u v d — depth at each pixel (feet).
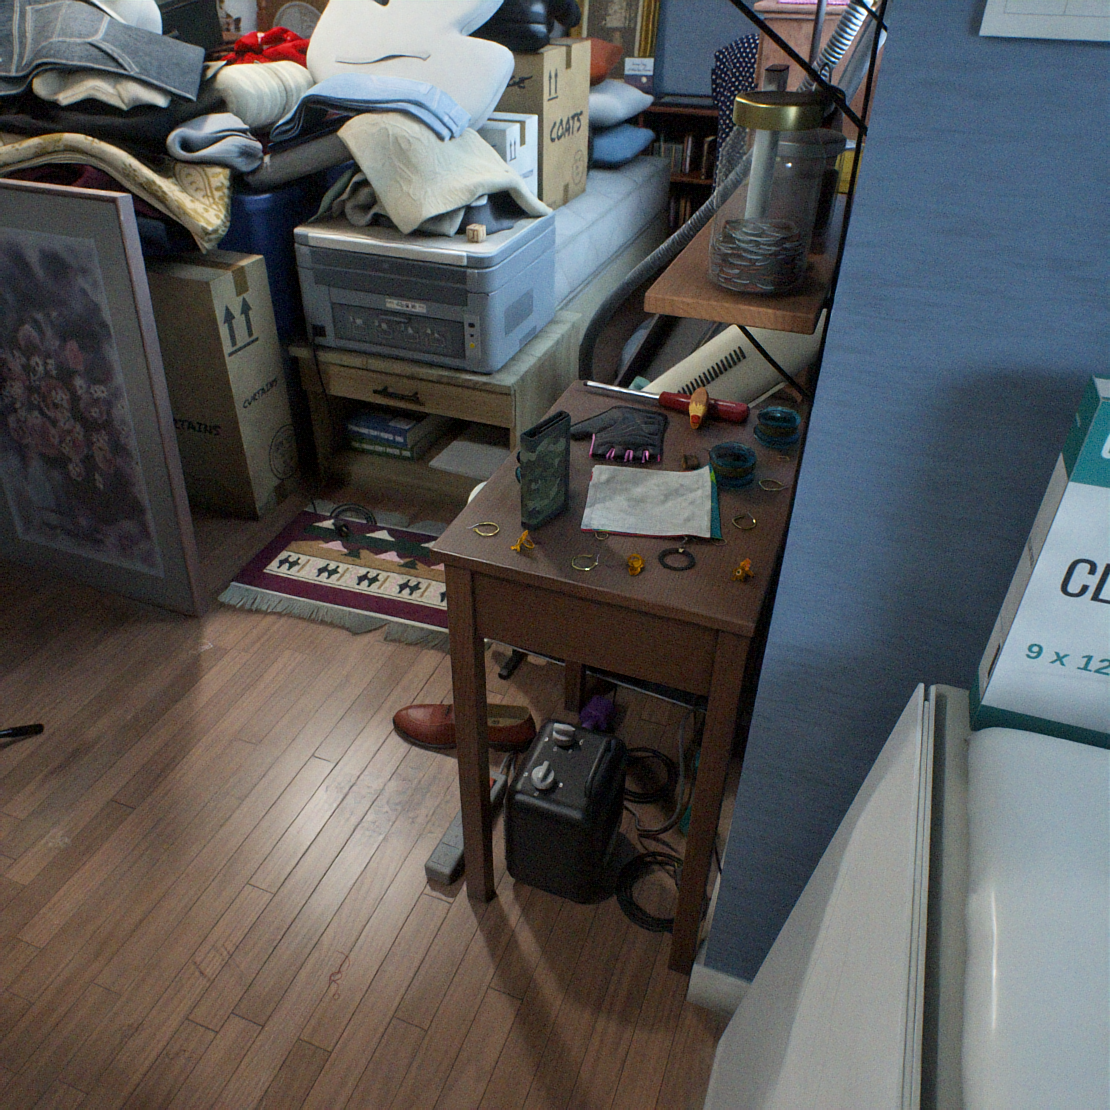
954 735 2.662
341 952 4.648
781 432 4.212
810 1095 2.390
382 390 7.597
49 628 6.753
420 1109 4.038
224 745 5.811
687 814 5.215
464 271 6.845
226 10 14.282
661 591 3.332
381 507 8.196
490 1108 4.045
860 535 2.795
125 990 4.475
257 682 6.295
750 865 3.811
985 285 2.290
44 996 4.446
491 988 4.501
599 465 4.080
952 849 2.332
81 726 5.936
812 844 3.607
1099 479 2.157
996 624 2.624
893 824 2.502
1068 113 2.039
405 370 7.427
